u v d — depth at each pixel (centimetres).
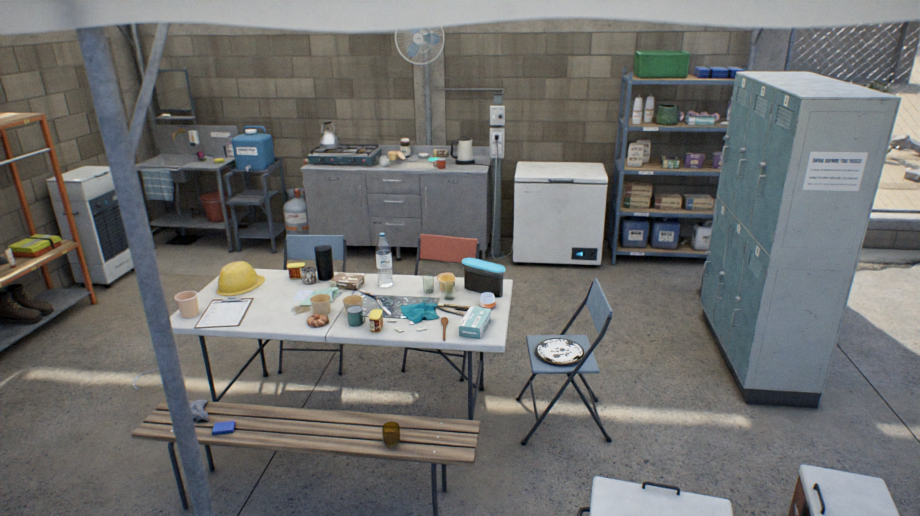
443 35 526.2
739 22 122.8
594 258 549.7
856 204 314.0
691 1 122.5
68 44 524.9
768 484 307.2
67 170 529.1
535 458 326.9
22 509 298.6
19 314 444.8
